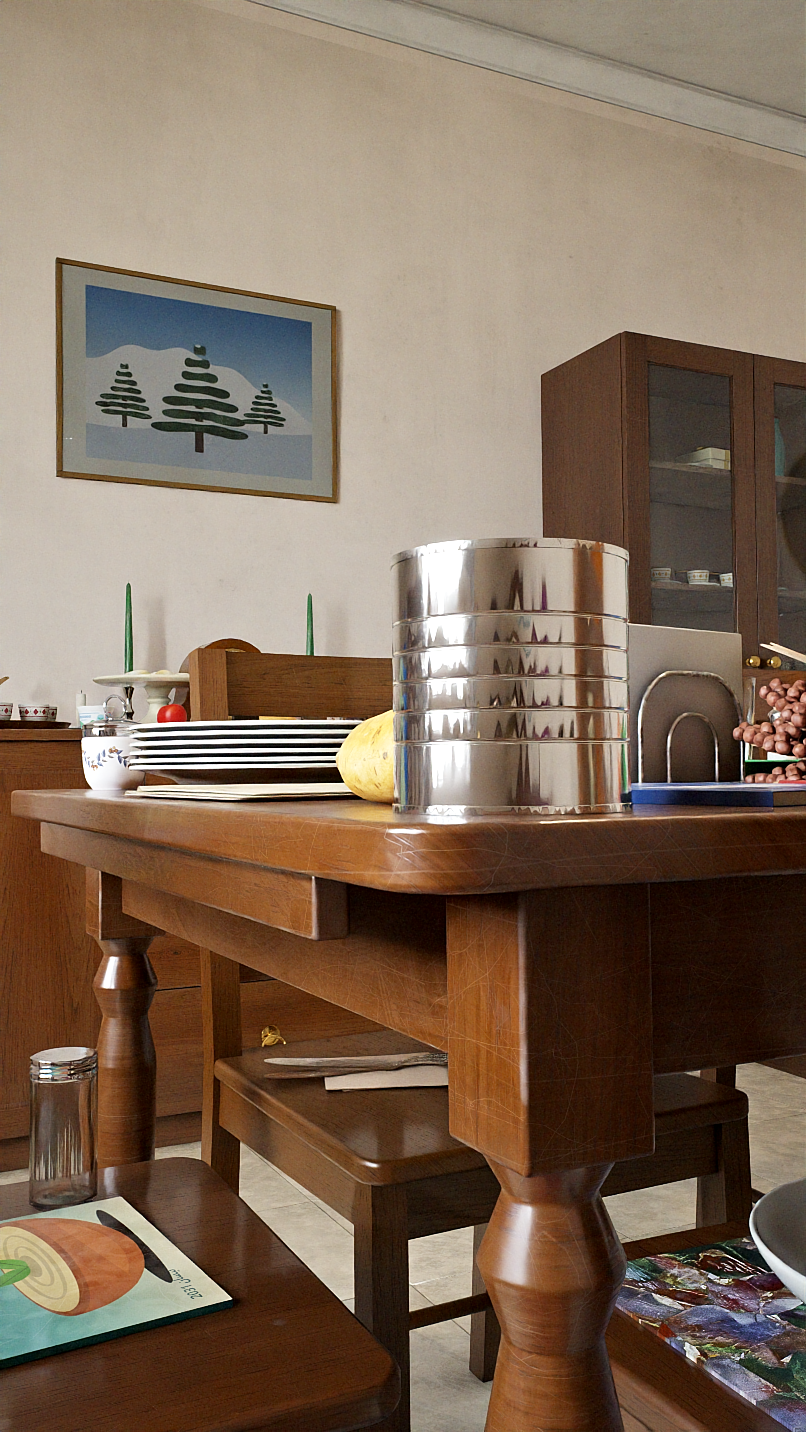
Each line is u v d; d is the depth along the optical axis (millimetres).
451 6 3358
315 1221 2113
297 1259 814
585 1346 496
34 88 2940
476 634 482
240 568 3122
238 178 3161
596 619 491
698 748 991
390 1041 1447
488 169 3498
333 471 3229
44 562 2906
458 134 3458
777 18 3436
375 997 648
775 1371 656
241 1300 753
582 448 3339
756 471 3355
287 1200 2217
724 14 3413
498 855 426
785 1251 715
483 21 3424
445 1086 1243
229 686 1453
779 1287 760
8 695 2858
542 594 481
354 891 674
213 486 3082
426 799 493
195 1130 2566
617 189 3698
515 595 480
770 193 3969
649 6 3371
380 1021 643
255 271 3171
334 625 3231
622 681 507
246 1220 884
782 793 546
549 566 482
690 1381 651
